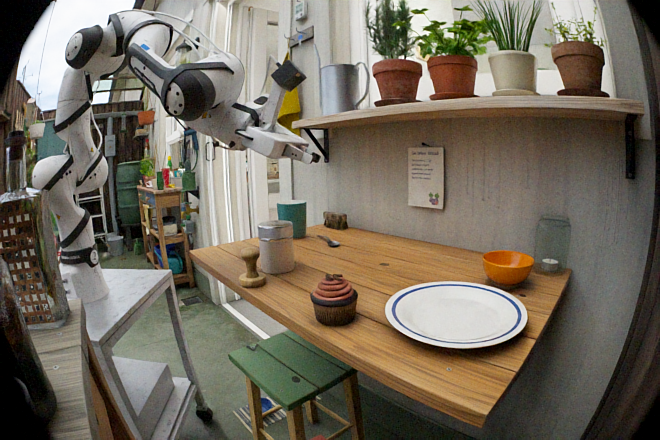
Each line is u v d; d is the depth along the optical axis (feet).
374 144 3.023
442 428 2.767
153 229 8.399
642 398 0.610
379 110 2.381
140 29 1.612
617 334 1.547
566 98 1.376
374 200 3.130
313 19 3.361
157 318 6.119
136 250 10.740
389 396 3.348
